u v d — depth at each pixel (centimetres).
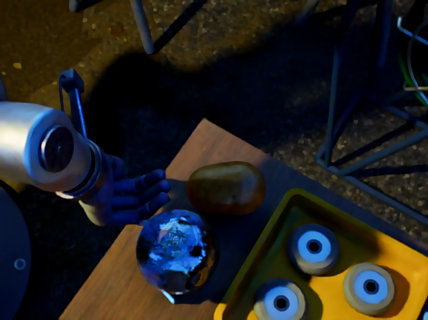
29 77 191.9
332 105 161.6
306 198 93.6
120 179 87.8
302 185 97.5
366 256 93.4
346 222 92.9
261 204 95.9
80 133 75.0
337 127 188.9
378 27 168.4
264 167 98.4
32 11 201.5
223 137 100.0
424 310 91.0
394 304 90.8
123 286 89.9
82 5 203.3
